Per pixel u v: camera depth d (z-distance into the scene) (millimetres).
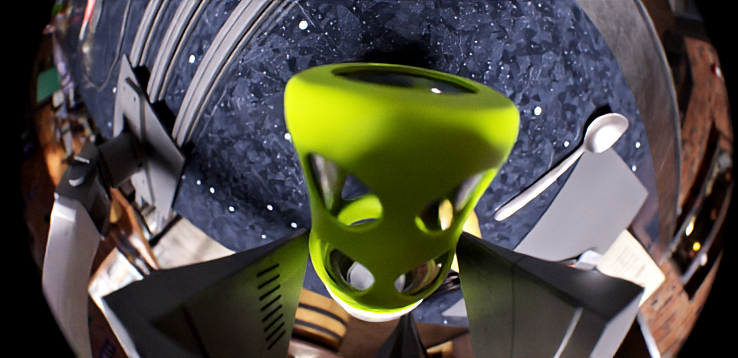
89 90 158
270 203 215
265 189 207
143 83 157
